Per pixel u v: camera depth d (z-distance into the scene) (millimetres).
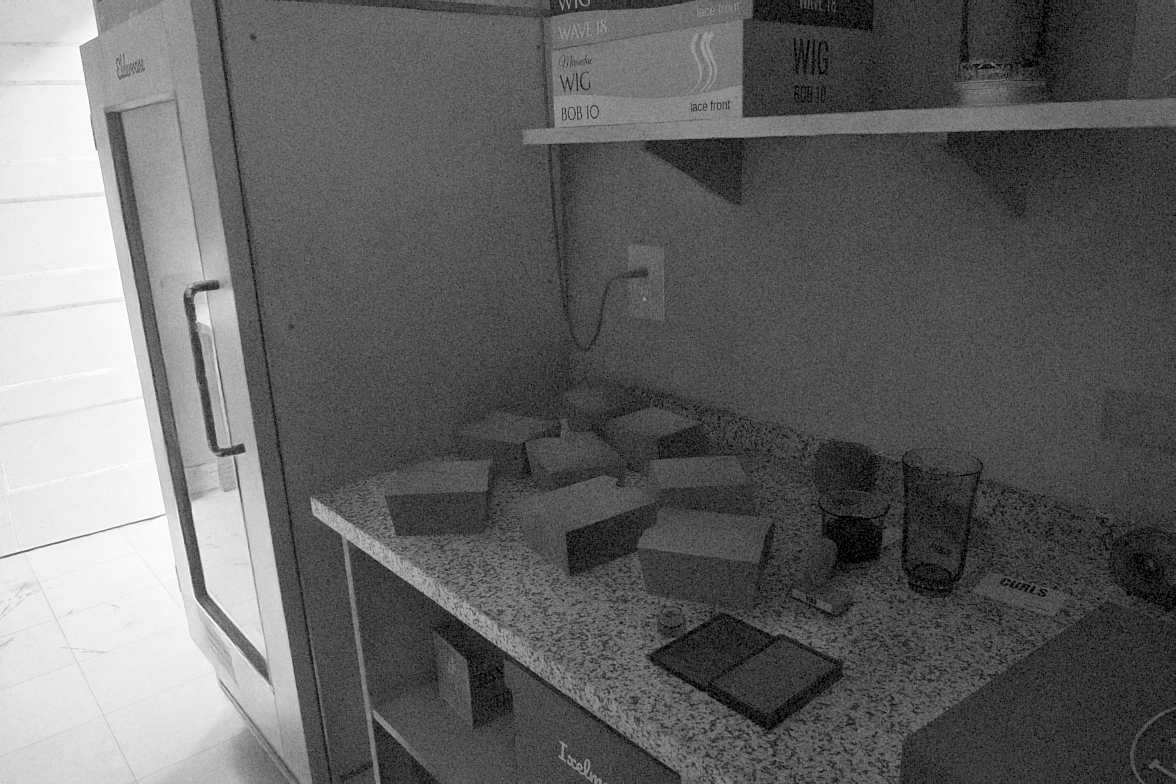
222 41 1155
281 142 1226
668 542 917
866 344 1178
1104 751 615
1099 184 915
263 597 1440
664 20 977
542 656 845
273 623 1428
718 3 917
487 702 1316
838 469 1112
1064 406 993
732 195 1273
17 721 2056
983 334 1049
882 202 1114
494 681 1316
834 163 1155
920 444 1148
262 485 1310
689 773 706
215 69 1150
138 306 1669
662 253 1433
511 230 1517
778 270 1264
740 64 905
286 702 1475
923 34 1025
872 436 1202
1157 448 926
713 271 1361
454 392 1504
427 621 1413
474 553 1054
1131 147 884
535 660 857
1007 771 601
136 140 1692
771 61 930
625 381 1580
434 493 1082
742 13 897
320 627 1418
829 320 1216
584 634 872
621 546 1019
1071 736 632
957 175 1031
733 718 737
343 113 1277
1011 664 792
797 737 710
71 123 2783
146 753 1933
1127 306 920
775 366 1307
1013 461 1054
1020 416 1036
